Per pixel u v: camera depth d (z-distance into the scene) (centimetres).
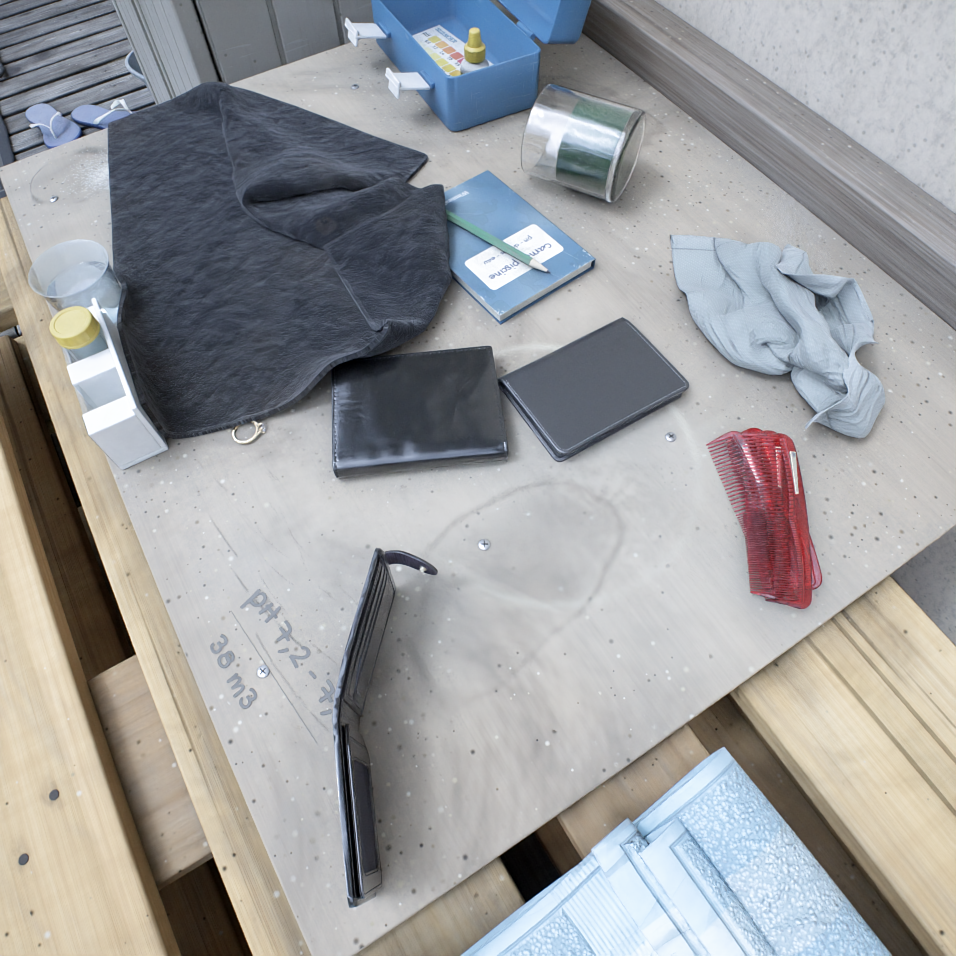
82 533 65.5
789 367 51.4
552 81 72.5
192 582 45.3
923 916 36.8
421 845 37.7
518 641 43.2
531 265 56.9
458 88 64.1
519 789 39.0
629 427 50.9
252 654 43.0
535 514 47.5
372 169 64.2
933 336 55.0
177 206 62.7
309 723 40.9
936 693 42.7
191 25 75.1
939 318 55.9
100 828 39.5
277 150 64.3
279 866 37.2
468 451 48.1
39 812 39.9
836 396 49.2
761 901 34.0
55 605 47.1
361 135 67.6
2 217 65.4
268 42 80.9
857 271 58.6
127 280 57.5
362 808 35.5
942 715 42.1
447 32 76.5
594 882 35.3
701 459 49.5
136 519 47.6
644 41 70.0
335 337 54.8
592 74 73.1
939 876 37.7
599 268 58.9
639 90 71.6
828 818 40.7
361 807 35.3
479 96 65.9
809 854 35.3
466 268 57.4
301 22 81.1
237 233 60.8
